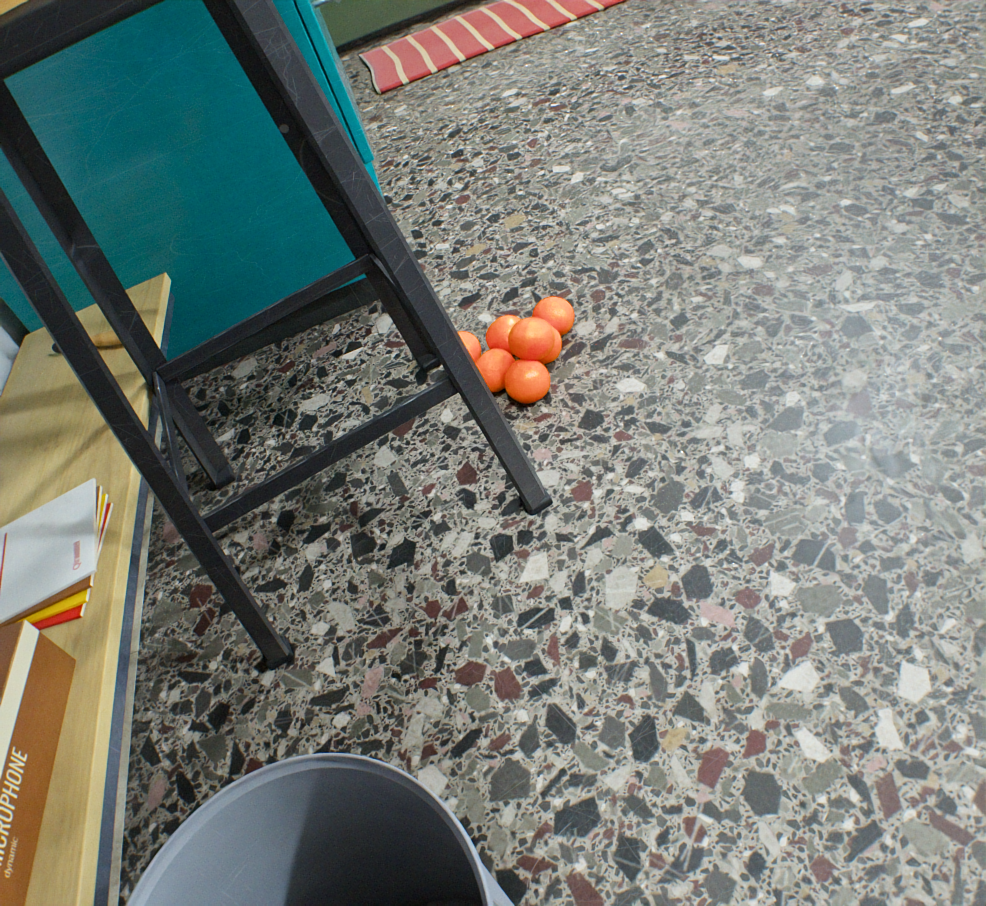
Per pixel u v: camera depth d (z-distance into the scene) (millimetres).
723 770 659
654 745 692
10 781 550
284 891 541
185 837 467
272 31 565
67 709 637
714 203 1275
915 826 583
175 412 1020
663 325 1093
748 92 1527
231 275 1231
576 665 771
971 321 935
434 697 789
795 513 820
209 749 816
